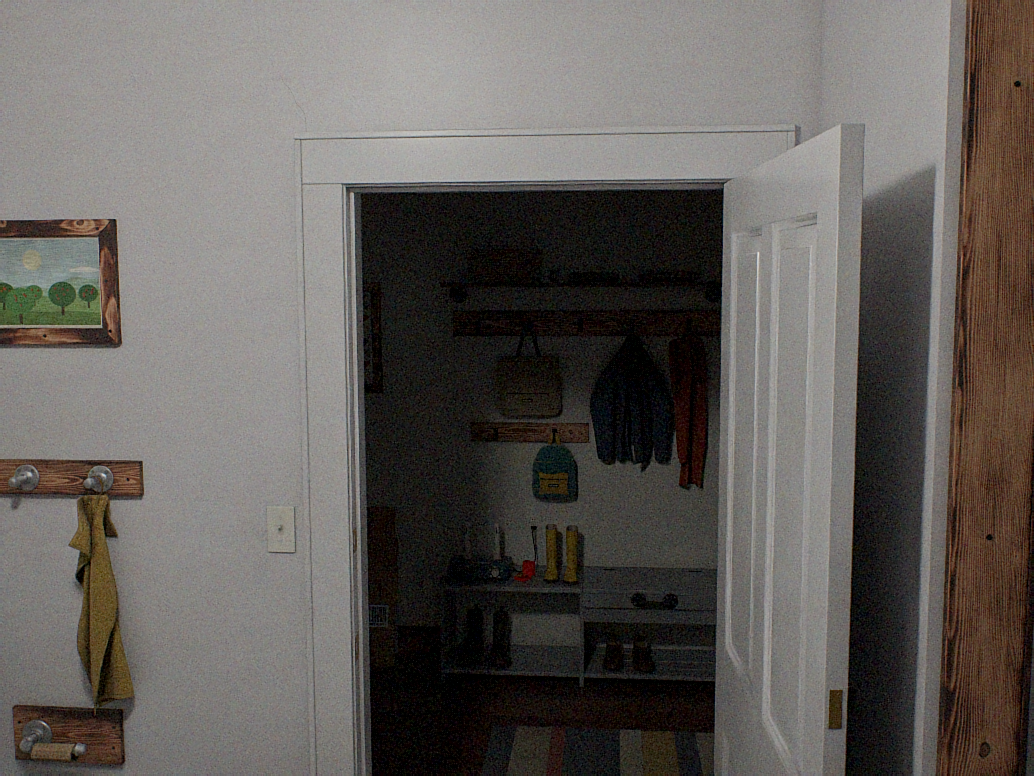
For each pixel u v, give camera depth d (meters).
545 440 4.899
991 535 1.464
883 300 1.760
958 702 1.493
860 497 1.913
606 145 2.343
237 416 2.504
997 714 1.489
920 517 1.543
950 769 1.504
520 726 4.243
